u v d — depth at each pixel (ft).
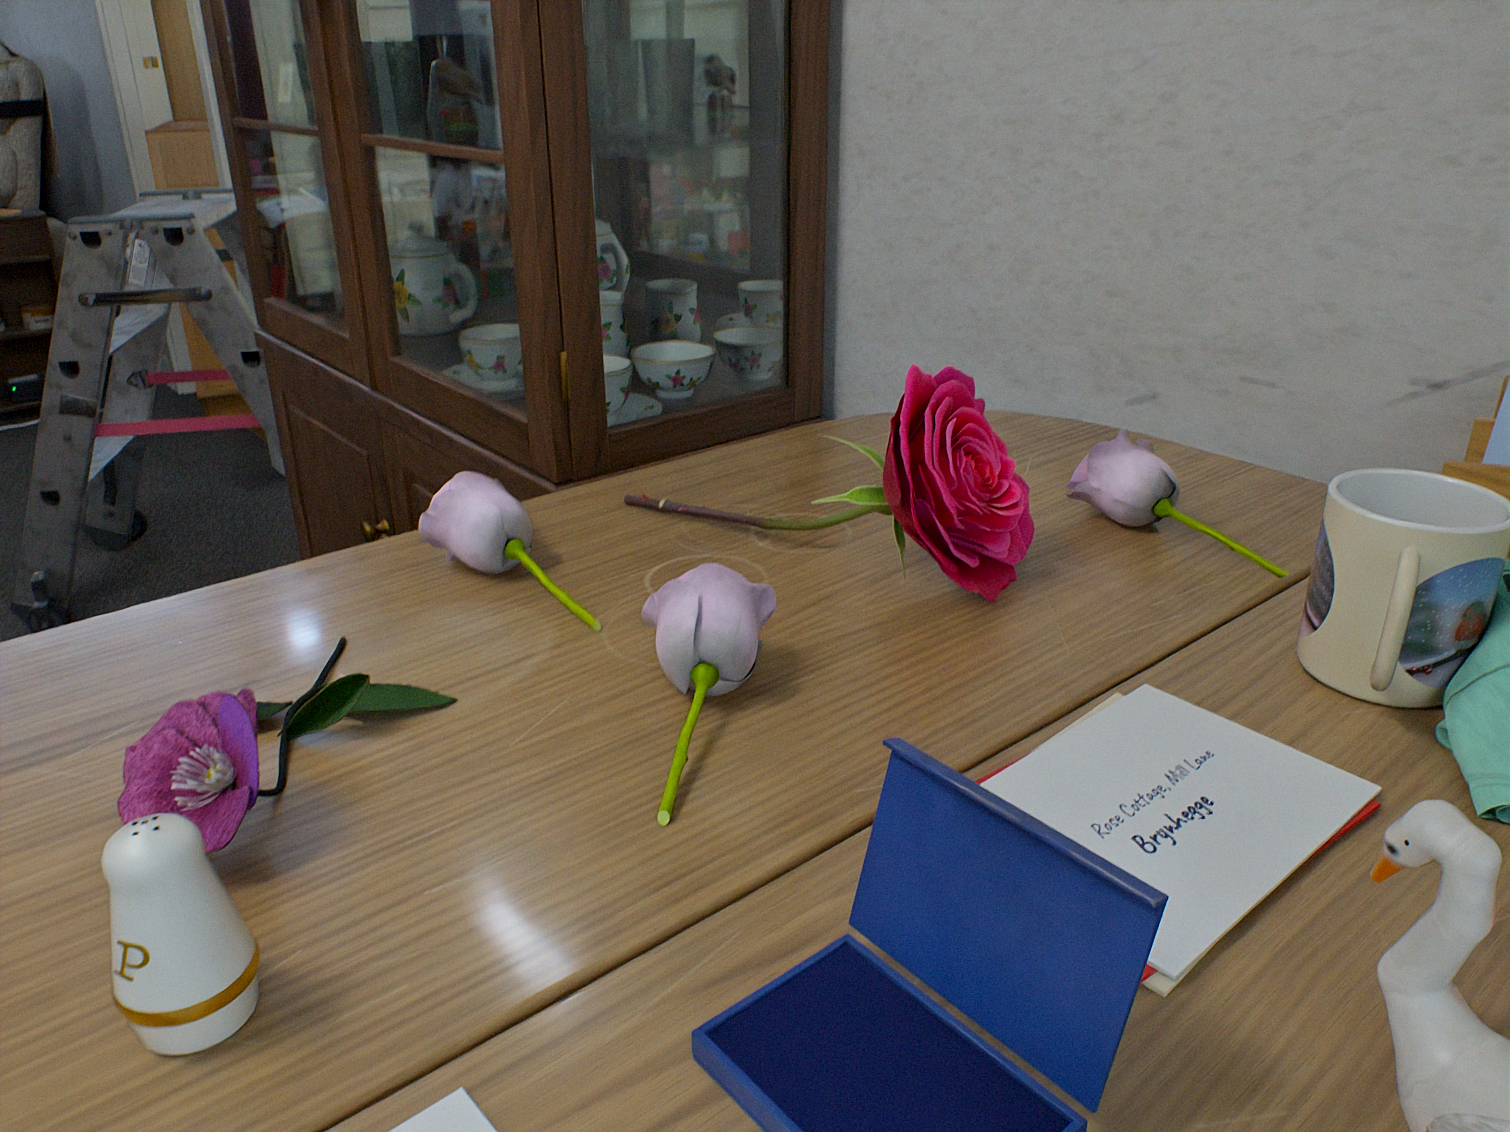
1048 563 2.301
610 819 1.552
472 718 1.787
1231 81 2.732
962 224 3.482
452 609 2.133
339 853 1.489
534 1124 1.111
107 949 1.329
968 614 2.099
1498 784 1.535
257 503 9.261
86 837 1.520
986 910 1.149
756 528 2.478
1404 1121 1.105
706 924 1.365
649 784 1.625
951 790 1.180
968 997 1.168
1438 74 2.389
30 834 1.526
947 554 2.202
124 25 10.747
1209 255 2.895
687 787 1.618
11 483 9.725
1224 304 2.900
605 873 1.450
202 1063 1.179
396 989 1.272
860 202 3.786
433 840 1.513
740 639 1.774
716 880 1.437
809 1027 1.175
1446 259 2.474
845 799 1.589
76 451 6.839
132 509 8.333
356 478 4.948
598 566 2.304
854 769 1.655
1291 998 1.251
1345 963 1.298
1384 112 2.490
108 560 8.253
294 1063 1.179
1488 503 1.791
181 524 8.866
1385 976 1.073
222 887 1.196
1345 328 2.682
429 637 2.033
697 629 1.767
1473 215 2.410
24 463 10.191
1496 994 1.252
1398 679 1.763
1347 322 2.675
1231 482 2.715
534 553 2.366
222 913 1.180
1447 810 1.010
